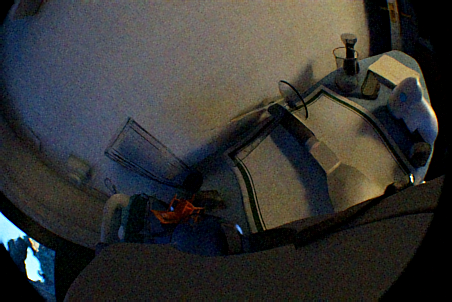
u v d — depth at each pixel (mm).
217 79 263
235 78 269
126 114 265
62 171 317
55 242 180
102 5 116
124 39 175
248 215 190
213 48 223
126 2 131
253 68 261
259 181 219
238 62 248
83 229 291
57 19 78
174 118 299
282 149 228
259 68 262
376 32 172
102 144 295
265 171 224
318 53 250
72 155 286
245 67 257
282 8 180
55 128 220
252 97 304
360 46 230
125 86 229
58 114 204
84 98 212
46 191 227
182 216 215
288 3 171
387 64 108
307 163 184
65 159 290
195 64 237
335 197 112
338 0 139
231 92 287
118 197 300
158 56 212
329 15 178
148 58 210
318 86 252
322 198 137
